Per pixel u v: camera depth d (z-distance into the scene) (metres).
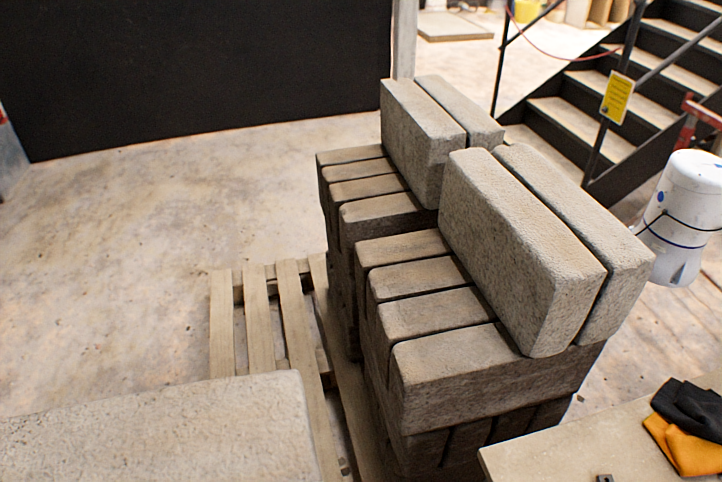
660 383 1.584
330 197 1.260
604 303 0.711
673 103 2.252
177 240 2.349
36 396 1.604
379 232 1.169
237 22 2.915
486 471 0.679
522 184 0.872
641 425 0.711
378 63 3.361
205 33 2.907
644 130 2.231
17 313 1.950
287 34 3.054
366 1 3.035
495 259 0.822
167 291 2.049
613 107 1.814
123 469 0.370
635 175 2.225
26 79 2.750
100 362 1.735
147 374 1.691
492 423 0.966
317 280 1.875
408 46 3.177
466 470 1.115
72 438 0.391
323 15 3.029
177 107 3.189
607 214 0.763
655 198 0.930
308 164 2.954
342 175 1.302
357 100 3.520
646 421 0.707
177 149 3.193
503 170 0.887
